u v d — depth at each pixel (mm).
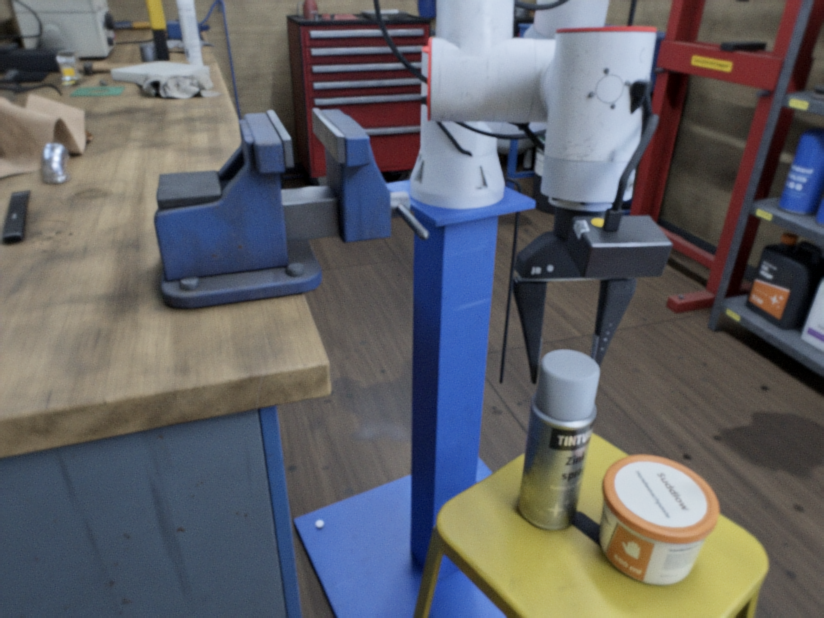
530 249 572
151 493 586
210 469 595
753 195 2045
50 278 697
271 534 661
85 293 666
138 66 1904
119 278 698
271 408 587
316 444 1742
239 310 636
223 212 634
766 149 1973
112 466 559
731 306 2227
